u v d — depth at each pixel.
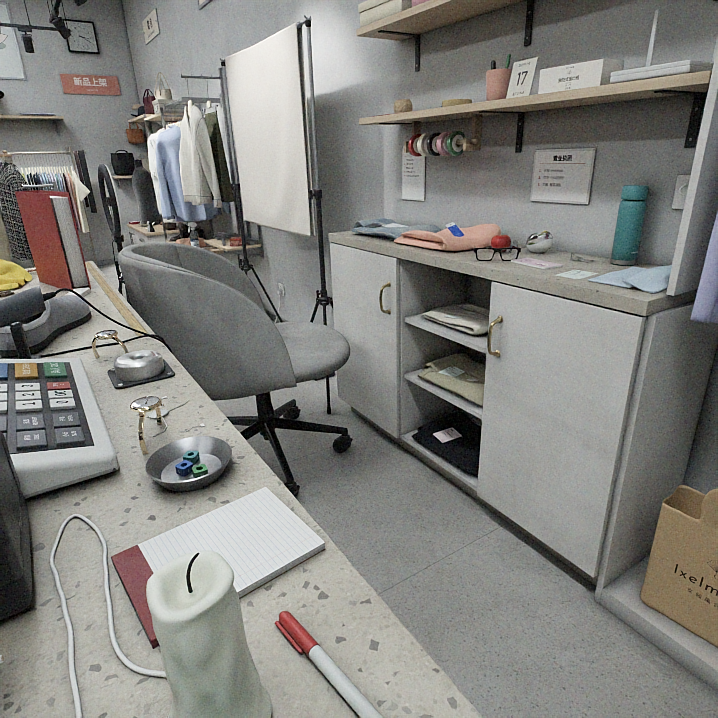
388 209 2.466
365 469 2.113
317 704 0.317
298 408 2.643
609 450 1.291
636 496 1.373
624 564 1.472
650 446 1.325
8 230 4.656
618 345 1.205
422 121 2.048
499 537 1.720
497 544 1.690
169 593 0.263
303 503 1.918
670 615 1.329
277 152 2.660
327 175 2.873
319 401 2.712
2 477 0.400
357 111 2.498
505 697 1.218
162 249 1.946
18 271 1.490
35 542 0.460
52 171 5.602
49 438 0.555
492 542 1.699
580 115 1.548
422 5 1.693
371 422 2.455
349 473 2.090
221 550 0.433
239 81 2.848
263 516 0.472
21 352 0.817
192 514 0.490
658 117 1.368
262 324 1.663
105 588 0.404
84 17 5.653
